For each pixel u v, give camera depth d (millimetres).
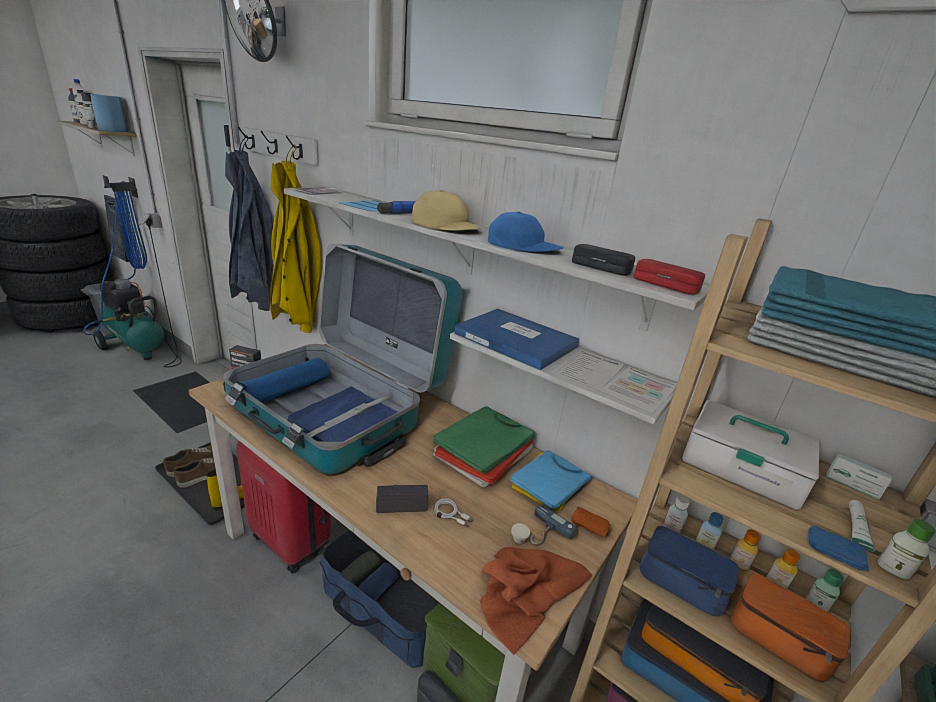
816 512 1008
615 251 1241
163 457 2593
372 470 1536
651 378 1364
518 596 1149
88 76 3177
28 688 1557
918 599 830
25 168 3689
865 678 915
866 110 959
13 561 1954
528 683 1733
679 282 1121
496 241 1356
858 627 1263
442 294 1600
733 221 1158
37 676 1591
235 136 2308
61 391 3038
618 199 1310
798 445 1055
